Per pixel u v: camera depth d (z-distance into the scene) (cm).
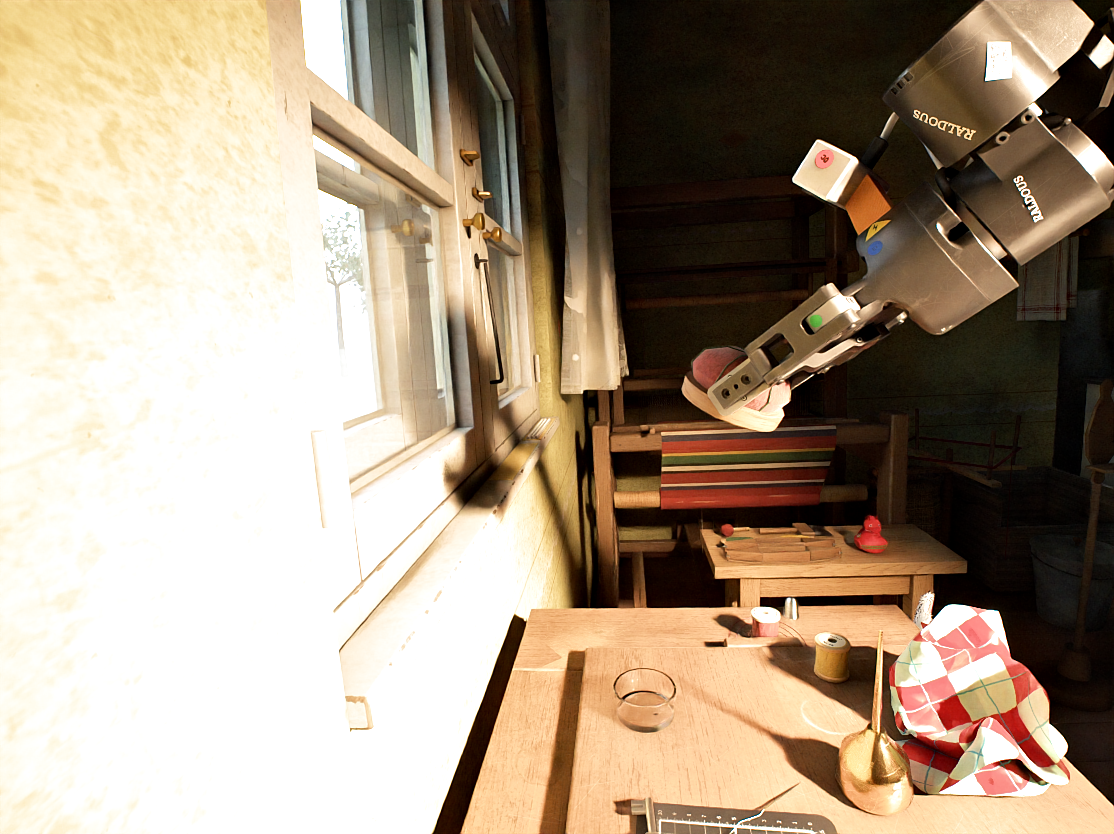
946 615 44.8
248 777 22.5
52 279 15.4
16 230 14.4
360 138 43.3
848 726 45.3
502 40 101.6
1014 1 24.3
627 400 252.2
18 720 13.8
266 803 23.5
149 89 19.0
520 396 105.3
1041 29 24.3
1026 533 205.9
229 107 23.2
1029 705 37.6
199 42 21.4
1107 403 140.5
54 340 15.4
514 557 78.6
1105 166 24.0
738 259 247.8
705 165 243.7
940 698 42.6
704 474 171.0
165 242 19.6
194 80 21.2
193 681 20.0
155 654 18.4
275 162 26.4
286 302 27.0
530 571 90.7
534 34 124.4
